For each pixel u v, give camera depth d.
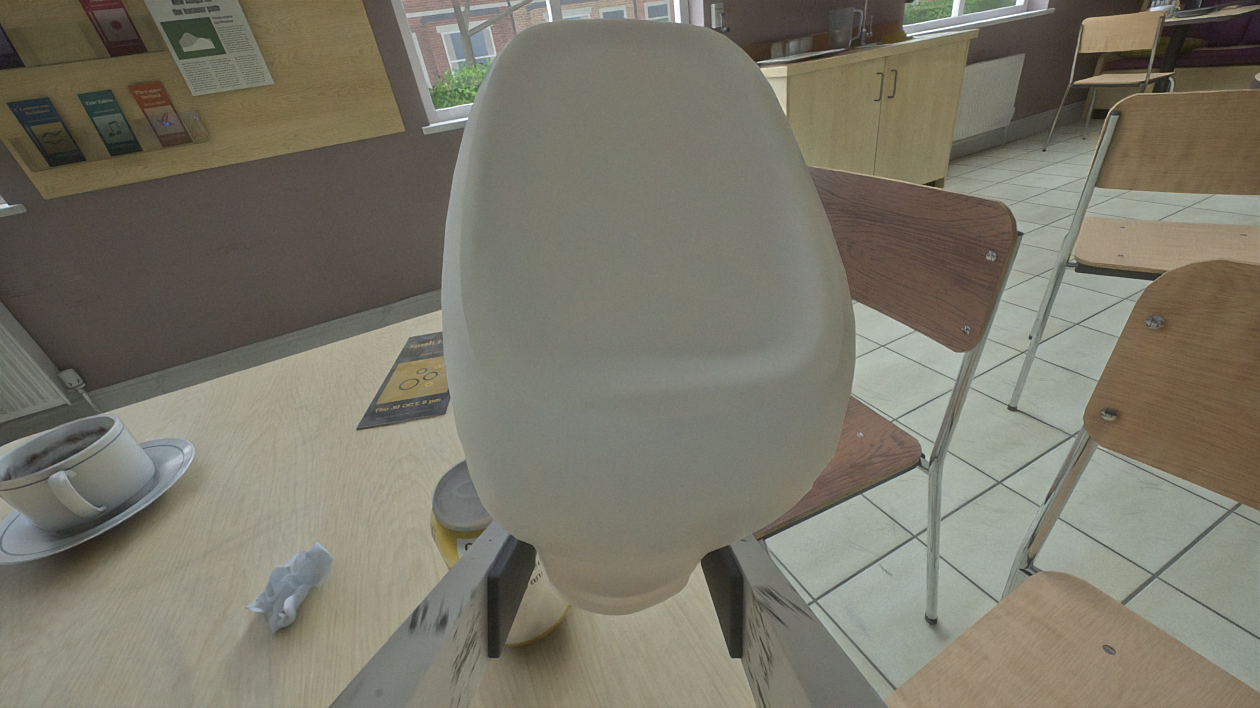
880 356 1.766
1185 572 0.994
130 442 0.476
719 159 0.055
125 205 1.919
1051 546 1.079
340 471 0.485
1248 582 0.962
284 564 0.376
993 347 1.718
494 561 0.084
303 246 2.228
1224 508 1.097
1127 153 1.080
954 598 1.014
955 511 1.187
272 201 2.114
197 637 0.350
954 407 0.705
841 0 2.904
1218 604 0.936
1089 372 1.539
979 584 1.031
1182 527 1.074
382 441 0.517
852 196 0.823
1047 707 0.481
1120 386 0.488
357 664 0.317
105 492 0.449
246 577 0.389
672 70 0.064
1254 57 3.380
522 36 0.065
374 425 0.541
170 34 1.744
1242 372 0.421
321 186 2.168
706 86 0.063
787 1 2.762
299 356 0.724
